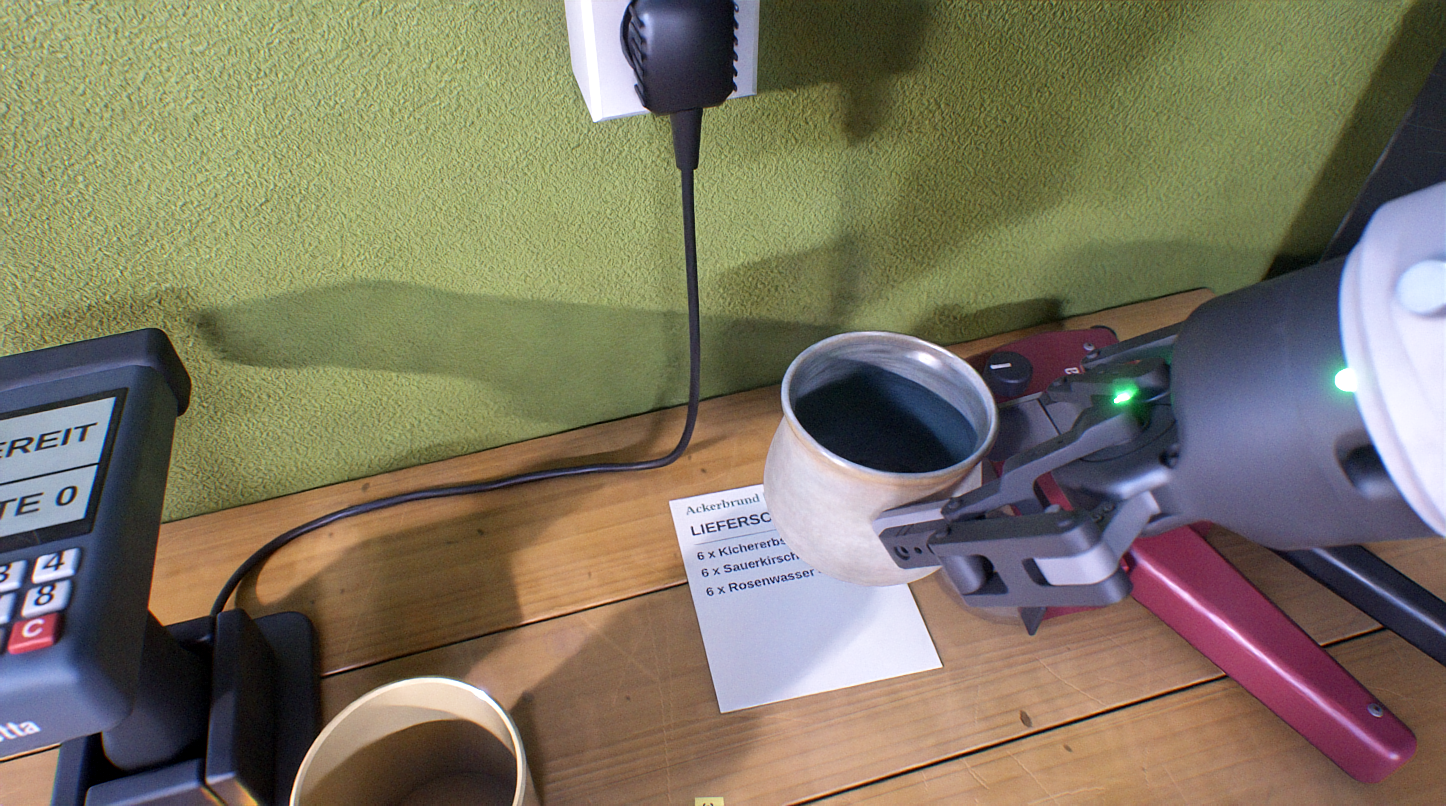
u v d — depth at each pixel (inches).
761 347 21.42
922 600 18.25
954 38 17.05
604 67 13.67
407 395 19.53
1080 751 16.19
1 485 12.21
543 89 15.59
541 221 17.41
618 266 18.65
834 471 13.87
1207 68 19.17
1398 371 8.14
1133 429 11.25
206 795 14.21
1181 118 19.95
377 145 15.49
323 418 19.34
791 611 18.12
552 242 17.81
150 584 12.23
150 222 15.35
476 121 15.67
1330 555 17.30
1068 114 19.04
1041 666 17.26
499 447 21.19
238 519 20.03
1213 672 17.10
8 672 10.15
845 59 16.75
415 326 18.32
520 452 21.06
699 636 17.86
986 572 11.81
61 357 14.06
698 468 20.61
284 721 16.29
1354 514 9.25
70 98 13.68
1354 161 22.44
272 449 19.56
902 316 21.98
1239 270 24.24
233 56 13.89
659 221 18.15
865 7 16.13
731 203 18.31
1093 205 21.10
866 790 15.84
